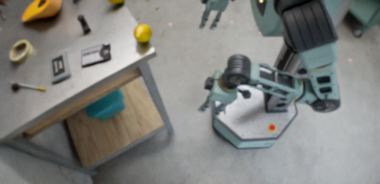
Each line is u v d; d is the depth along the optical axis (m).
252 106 1.337
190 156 1.498
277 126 1.275
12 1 0.980
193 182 1.425
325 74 0.553
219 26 1.940
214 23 1.040
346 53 1.757
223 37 1.887
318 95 0.647
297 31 0.449
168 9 2.066
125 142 1.358
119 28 0.817
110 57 0.758
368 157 1.380
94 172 1.443
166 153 1.516
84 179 1.353
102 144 1.360
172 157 1.502
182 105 1.654
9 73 0.776
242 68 0.643
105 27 0.825
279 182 1.381
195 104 1.651
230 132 1.295
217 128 1.439
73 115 1.454
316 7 0.426
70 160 1.183
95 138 1.379
